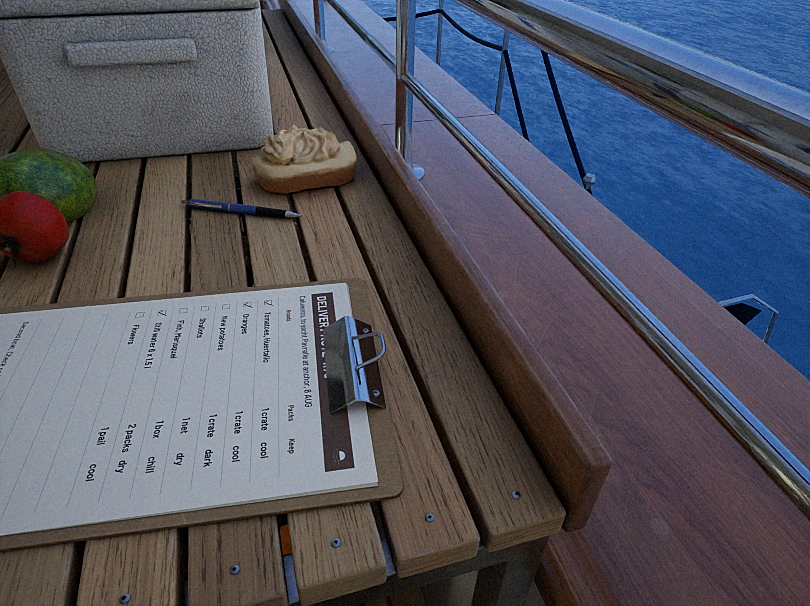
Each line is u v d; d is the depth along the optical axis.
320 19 1.439
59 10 0.595
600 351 0.583
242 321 0.460
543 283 0.677
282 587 0.296
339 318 0.465
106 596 0.291
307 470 0.349
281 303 0.480
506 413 0.393
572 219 0.800
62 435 0.366
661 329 0.362
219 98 0.689
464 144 0.614
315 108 0.871
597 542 0.418
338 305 0.479
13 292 0.493
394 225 0.593
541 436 0.359
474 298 0.435
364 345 0.432
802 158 0.233
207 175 0.681
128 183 0.661
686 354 0.343
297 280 0.513
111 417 0.379
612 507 0.441
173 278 0.513
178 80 0.665
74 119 0.665
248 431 0.372
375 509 0.963
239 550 0.311
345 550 0.313
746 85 0.262
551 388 0.351
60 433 0.368
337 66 0.897
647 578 0.397
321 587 0.301
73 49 0.610
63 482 0.339
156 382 0.405
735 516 0.436
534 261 0.714
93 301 0.479
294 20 1.237
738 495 0.451
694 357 0.341
